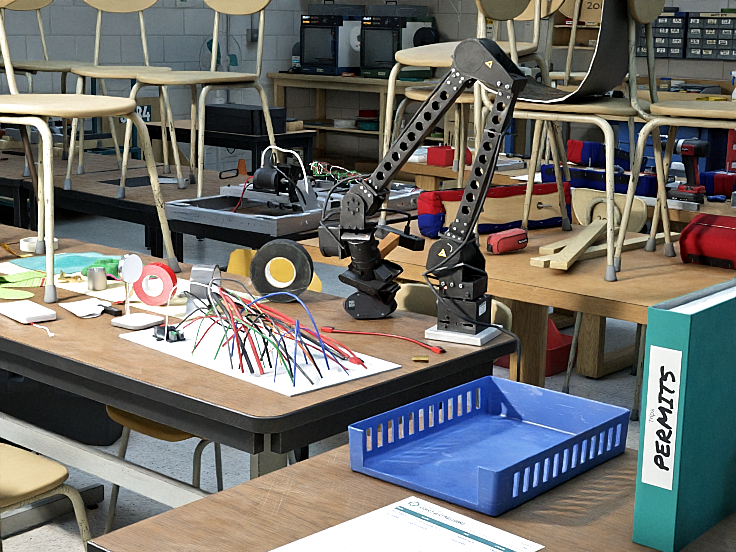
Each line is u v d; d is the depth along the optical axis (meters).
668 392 1.436
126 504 3.493
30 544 3.220
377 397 2.161
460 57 2.345
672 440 1.442
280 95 10.089
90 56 8.711
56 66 4.794
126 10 4.762
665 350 1.431
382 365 2.258
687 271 3.179
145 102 9.104
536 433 1.873
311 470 1.715
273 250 2.726
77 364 2.269
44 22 8.383
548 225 3.790
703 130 6.203
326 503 1.600
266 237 3.781
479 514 1.574
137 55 9.024
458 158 3.966
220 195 3.994
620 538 1.509
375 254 2.556
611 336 5.448
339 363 2.158
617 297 2.866
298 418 2.009
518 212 3.727
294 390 2.098
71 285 2.873
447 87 2.397
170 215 3.809
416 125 2.470
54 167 5.032
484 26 3.268
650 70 3.283
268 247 2.725
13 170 4.914
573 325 5.631
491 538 1.500
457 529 1.525
